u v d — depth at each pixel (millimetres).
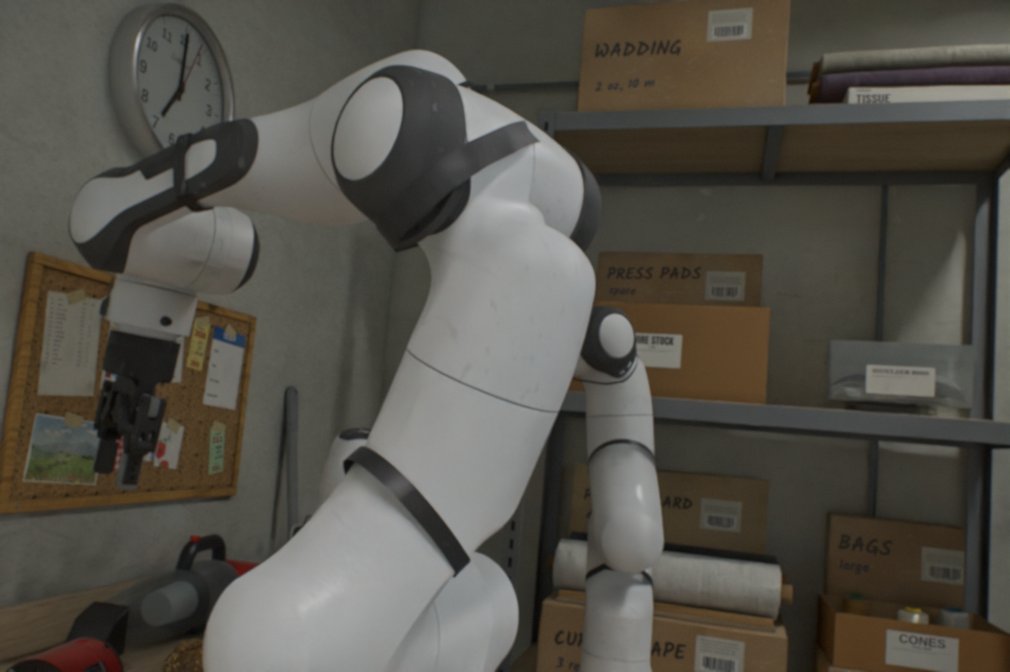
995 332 1824
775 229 2057
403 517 499
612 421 1323
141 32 1252
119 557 1334
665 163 2038
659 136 1866
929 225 1957
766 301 2042
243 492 1669
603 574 1358
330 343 1996
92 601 1257
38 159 1136
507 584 632
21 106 1105
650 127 1736
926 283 1943
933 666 1500
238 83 1574
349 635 476
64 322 1183
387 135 495
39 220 1144
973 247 1924
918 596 1733
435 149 494
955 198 1948
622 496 1279
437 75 518
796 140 1819
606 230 2180
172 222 782
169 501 1447
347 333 2082
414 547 497
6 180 1088
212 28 1489
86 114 1215
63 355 1185
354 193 520
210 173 677
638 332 1728
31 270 1122
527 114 2284
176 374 1429
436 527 496
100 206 747
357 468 531
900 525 1760
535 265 492
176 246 789
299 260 1832
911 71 1651
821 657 1628
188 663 1089
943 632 1503
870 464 1909
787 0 1710
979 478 1829
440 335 504
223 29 1520
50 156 1156
